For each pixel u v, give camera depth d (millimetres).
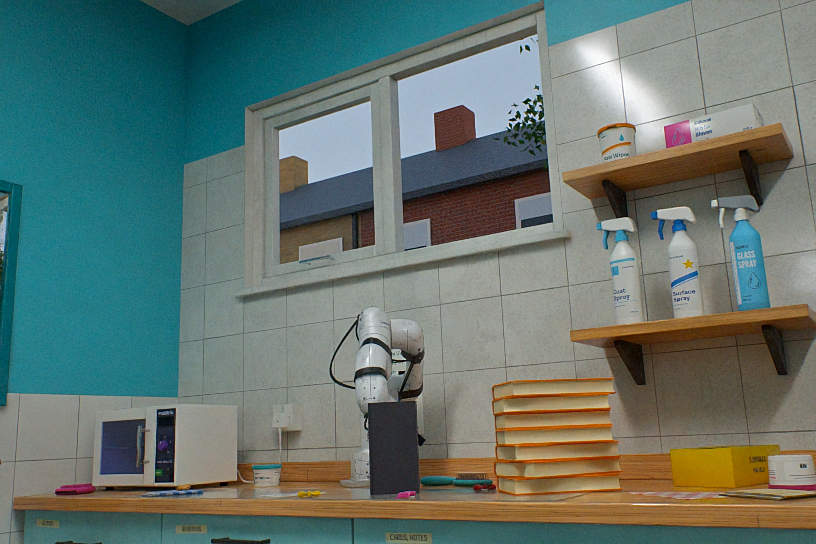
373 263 2464
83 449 2455
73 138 2597
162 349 2776
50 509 2116
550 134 2193
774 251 1783
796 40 1832
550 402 1564
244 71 2893
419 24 2468
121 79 2805
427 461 2173
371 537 1576
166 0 2944
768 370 1749
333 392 2418
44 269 2436
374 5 2587
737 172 1857
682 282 1718
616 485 1538
